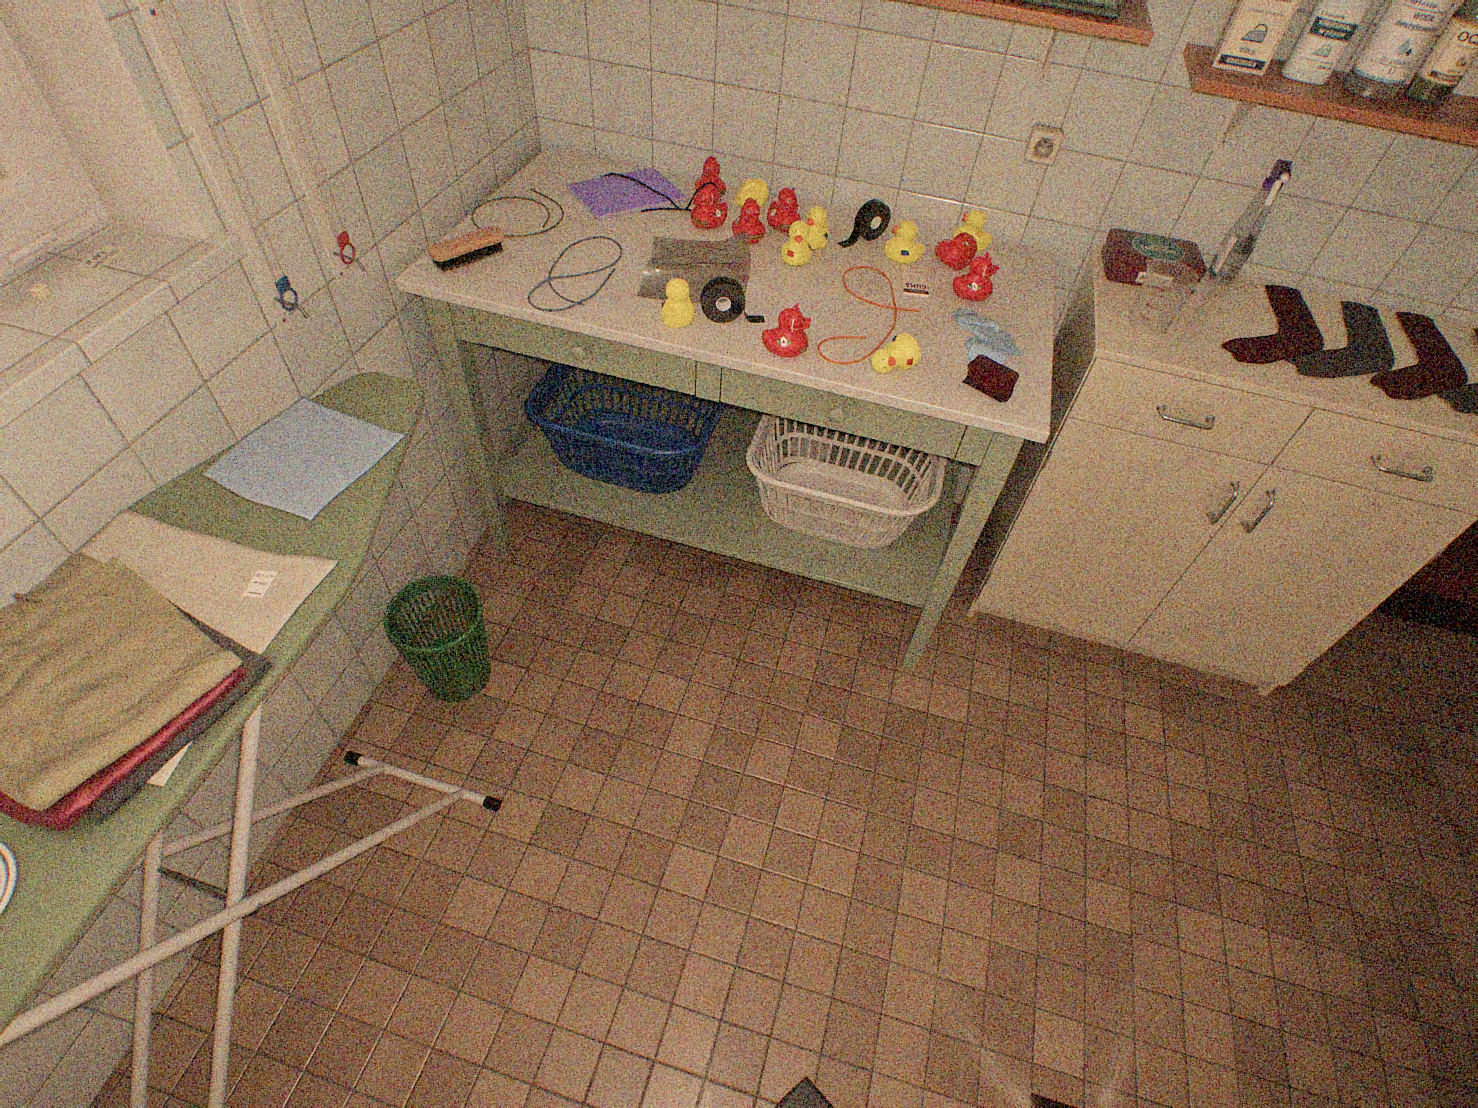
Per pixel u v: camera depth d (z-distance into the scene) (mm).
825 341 1482
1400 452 1448
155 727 800
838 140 1759
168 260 1078
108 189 1102
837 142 1763
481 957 1526
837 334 1501
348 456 1135
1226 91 1314
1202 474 1604
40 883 737
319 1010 1446
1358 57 1318
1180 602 1881
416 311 1655
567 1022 1466
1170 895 1706
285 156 1220
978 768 1871
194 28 1020
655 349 1459
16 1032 761
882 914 1637
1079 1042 1507
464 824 1692
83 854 757
